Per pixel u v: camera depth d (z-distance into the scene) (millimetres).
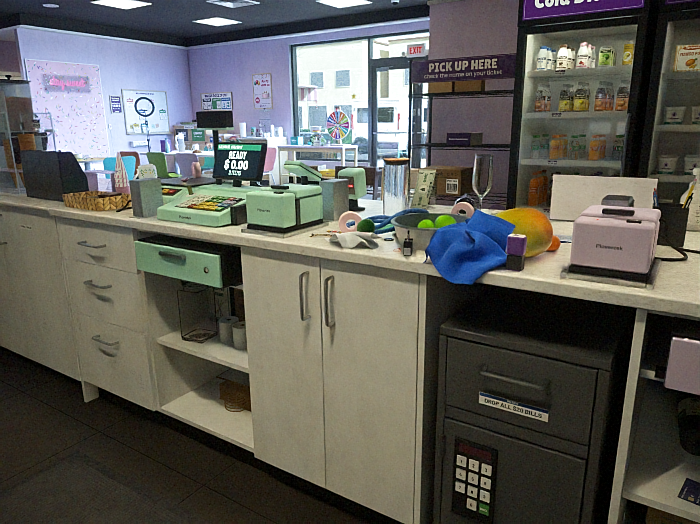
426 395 1349
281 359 1583
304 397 1565
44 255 2233
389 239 1442
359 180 1897
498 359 1211
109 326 2075
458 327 1269
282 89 10224
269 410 1664
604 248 1047
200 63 11256
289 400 1604
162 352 2020
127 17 8881
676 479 1179
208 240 1674
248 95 10725
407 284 1283
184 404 2065
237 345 1880
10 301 2512
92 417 2201
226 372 2173
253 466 1868
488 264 1147
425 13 8179
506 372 1207
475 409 1273
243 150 1861
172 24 9559
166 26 9748
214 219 1646
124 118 10352
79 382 2467
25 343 2524
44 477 1808
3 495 1723
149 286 1931
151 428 2116
